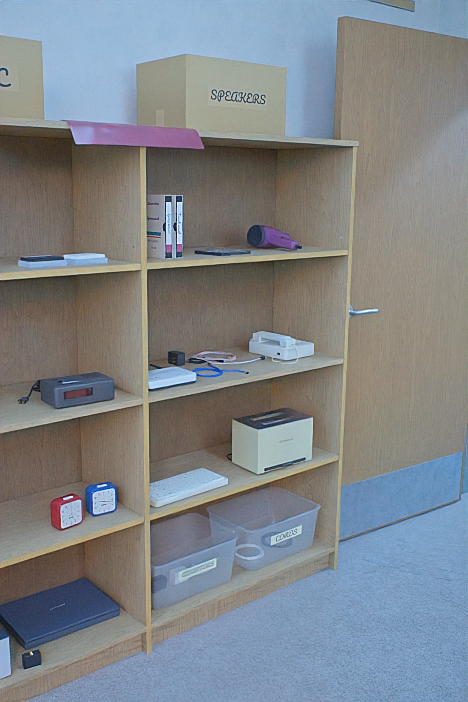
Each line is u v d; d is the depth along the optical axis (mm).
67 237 2461
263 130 2474
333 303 2857
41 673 2227
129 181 2194
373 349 3166
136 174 2162
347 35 2781
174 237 2367
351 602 2808
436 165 3180
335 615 2721
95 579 2685
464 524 3469
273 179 2988
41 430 2523
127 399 2276
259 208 2968
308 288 2945
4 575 2528
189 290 2818
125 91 2521
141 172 2148
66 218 2447
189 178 2729
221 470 2770
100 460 2542
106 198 2299
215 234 2850
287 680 2358
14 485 2494
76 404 2189
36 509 2417
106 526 2305
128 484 2424
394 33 2910
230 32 2752
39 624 2398
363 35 2824
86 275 2450
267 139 2419
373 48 2864
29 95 1962
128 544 2475
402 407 3340
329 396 2936
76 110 2421
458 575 3011
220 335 2953
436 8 3466
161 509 2431
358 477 3260
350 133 2876
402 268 3176
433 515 3562
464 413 3606
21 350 2427
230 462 2850
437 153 3170
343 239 2778
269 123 2484
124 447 2412
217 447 3011
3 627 2442
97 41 2425
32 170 2345
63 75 2372
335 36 3090
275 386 3162
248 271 2988
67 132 2130
